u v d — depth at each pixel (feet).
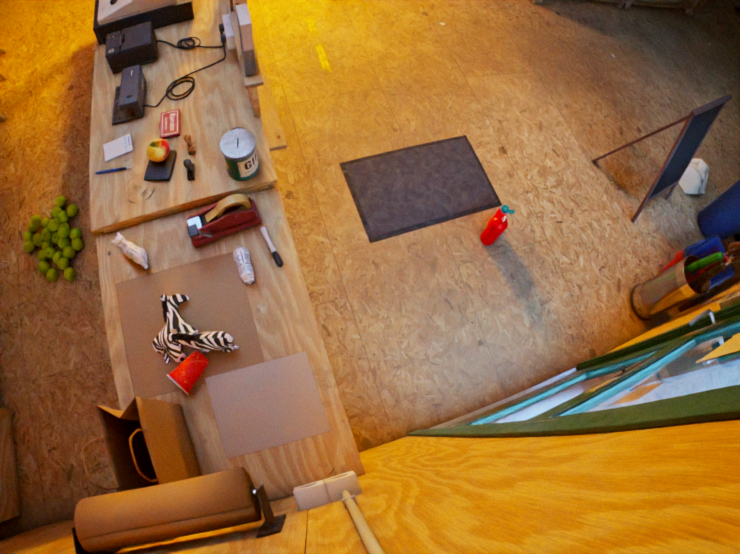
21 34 8.488
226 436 3.734
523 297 7.666
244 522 2.309
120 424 3.086
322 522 2.235
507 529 1.244
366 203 7.874
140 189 4.303
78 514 2.098
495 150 8.694
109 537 2.073
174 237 4.313
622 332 7.688
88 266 6.840
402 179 8.137
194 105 4.740
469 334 7.313
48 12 8.835
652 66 10.865
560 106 9.453
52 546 3.173
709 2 13.283
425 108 8.833
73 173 7.389
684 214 8.969
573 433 2.236
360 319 7.175
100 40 4.866
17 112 7.708
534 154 8.809
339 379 6.806
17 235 6.805
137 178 4.342
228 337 3.748
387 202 7.933
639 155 9.350
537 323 7.531
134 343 3.896
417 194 8.068
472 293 7.569
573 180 8.729
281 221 4.519
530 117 9.168
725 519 0.717
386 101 8.769
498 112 9.076
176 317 3.906
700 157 9.809
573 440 2.118
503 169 8.555
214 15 5.313
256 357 4.025
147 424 2.830
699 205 9.172
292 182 7.864
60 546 3.059
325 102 8.576
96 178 4.281
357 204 7.863
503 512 1.439
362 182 8.010
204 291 4.169
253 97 4.451
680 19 12.388
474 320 7.408
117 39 4.559
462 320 7.382
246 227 4.389
